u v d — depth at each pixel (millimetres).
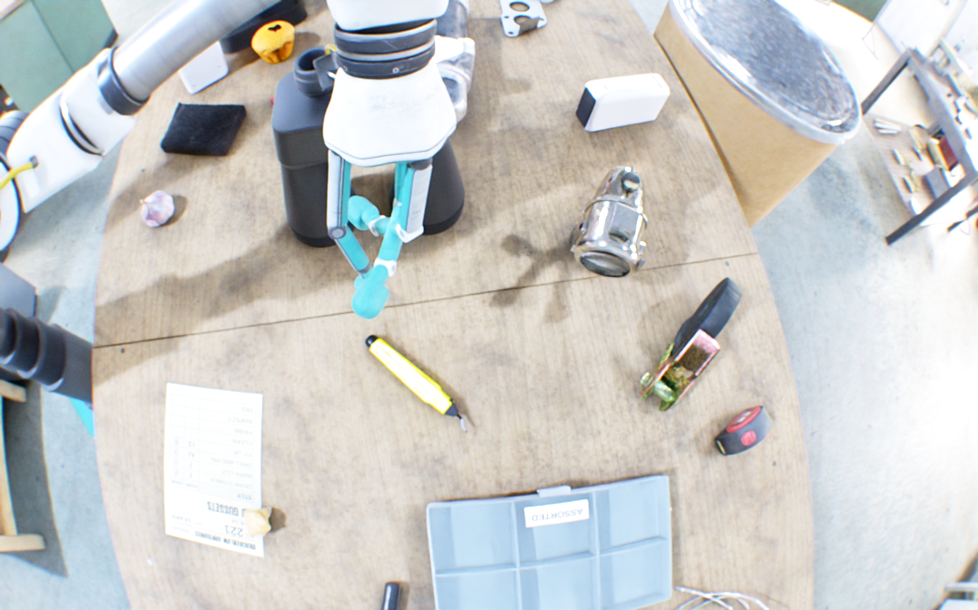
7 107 1453
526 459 542
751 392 589
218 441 511
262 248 603
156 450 494
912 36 2601
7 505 832
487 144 684
